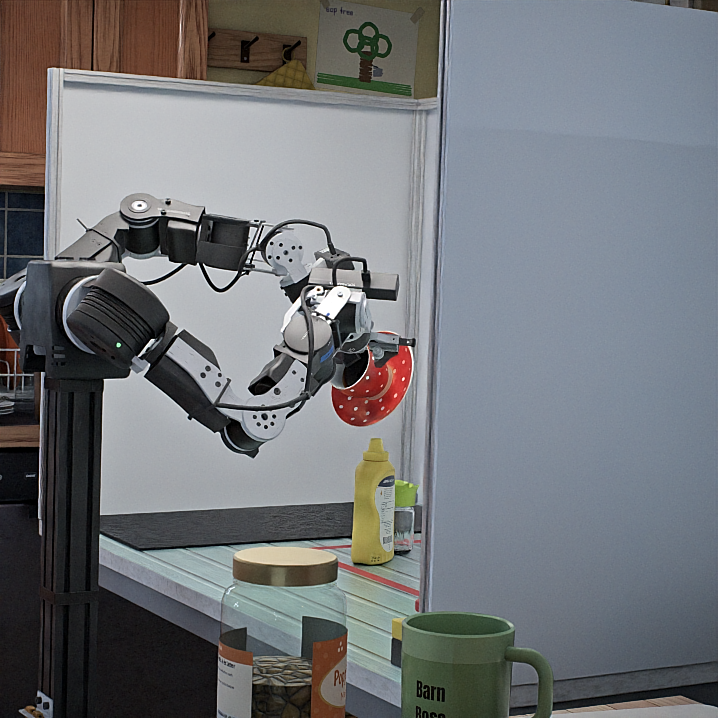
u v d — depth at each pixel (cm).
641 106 192.4
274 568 110.3
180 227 248.8
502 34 182.3
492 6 181.4
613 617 196.0
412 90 425.0
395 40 421.8
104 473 297.8
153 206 250.9
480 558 186.0
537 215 186.4
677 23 194.1
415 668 121.4
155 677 338.9
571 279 189.3
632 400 195.0
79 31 349.6
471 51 180.5
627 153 191.9
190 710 343.1
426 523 184.3
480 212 182.6
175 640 340.4
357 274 236.3
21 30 344.7
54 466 227.2
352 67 416.6
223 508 309.9
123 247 252.9
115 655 334.4
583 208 189.4
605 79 189.6
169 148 299.3
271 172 309.7
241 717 110.9
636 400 195.3
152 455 302.1
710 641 203.7
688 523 200.6
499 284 184.5
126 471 299.8
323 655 110.9
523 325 186.5
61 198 290.1
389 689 190.9
